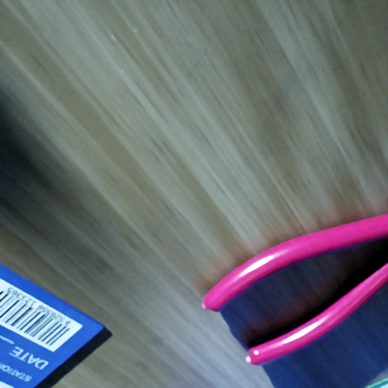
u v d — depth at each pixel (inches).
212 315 8.31
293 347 8.58
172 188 6.82
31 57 5.50
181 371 8.89
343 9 6.02
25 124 5.88
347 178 7.42
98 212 6.75
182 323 8.25
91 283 7.37
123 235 7.04
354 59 6.41
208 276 7.83
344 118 6.85
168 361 8.67
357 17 6.12
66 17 5.37
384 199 7.81
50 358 7.93
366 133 7.07
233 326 8.57
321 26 6.07
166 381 8.94
